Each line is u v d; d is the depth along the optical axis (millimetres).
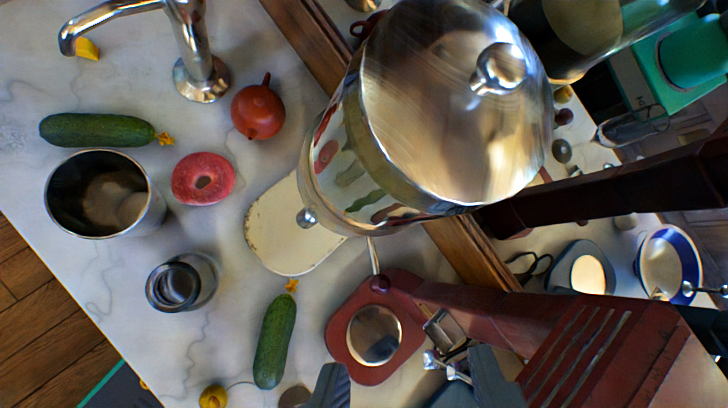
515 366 742
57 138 519
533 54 233
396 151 194
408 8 208
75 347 1266
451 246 671
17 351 1216
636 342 236
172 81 614
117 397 1073
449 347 488
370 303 640
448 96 197
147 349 551
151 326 557
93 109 572
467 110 199
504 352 738
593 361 240
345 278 659
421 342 659
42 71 558
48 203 394
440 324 477
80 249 542
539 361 272
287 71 678
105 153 424
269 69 668
